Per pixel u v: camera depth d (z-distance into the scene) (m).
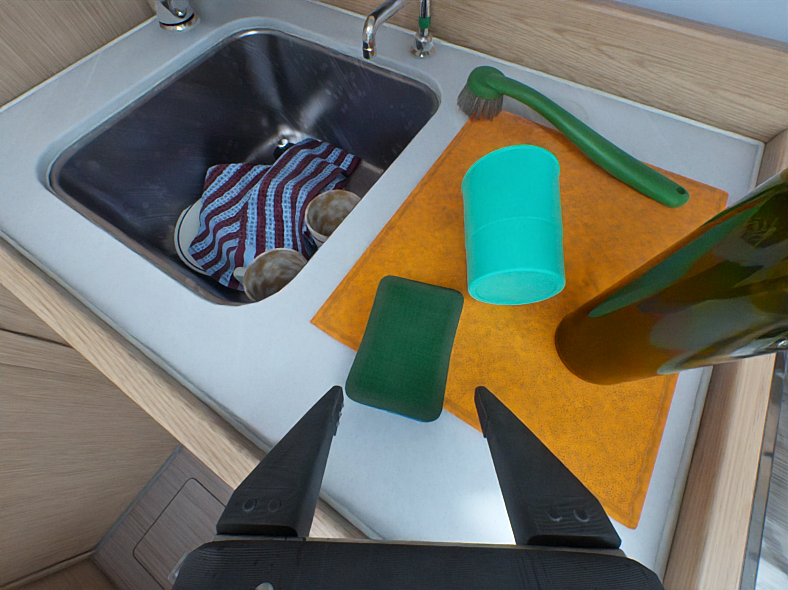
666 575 0.174
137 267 0.271
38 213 0.300
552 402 0.213
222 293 0.428
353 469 0.202
